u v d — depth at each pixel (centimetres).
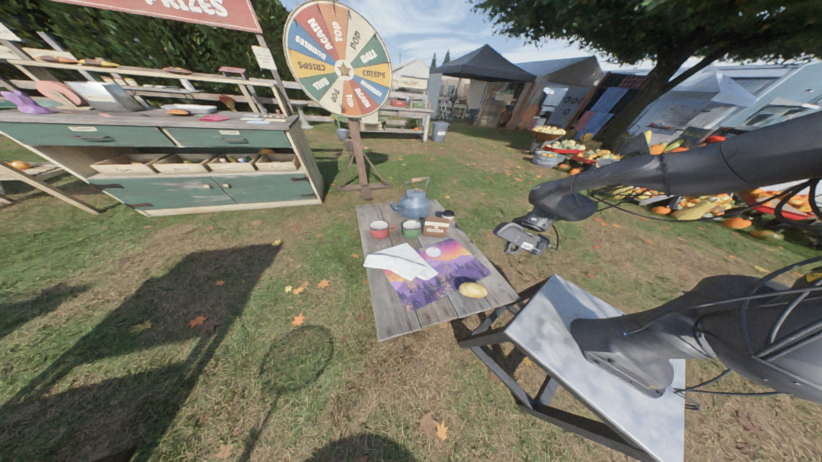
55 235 127.8
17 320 86.8
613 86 456.4
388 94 148.4
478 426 71.9
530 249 60.7
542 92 749.2
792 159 22.1
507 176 304.2
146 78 421.6
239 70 369.2
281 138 130.0
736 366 25.6
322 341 90.5
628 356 42.8
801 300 23.0
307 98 539.0
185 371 77.7
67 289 100.3
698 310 33.6
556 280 69.6
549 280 69.3
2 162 113.0
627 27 404.6
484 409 76.1
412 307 59.0
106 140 106.9
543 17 470.2
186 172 136.4
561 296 64.0
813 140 20.8
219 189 147.6
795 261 179.1
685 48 405.0
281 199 170.5
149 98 479.6
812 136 20.8
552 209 50.3
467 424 72.1
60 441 60.8
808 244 203.2
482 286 62.7
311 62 122.1
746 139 24.8
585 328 51.3
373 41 121.8
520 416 75.3
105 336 85.0
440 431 69.8
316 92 135.3
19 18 326.3
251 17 114.1
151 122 105.0
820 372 21.1
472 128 705.4
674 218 227.8
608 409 41.0
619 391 43.7
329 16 108.6
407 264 71.0
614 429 41.0
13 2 315.5
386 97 149.7
